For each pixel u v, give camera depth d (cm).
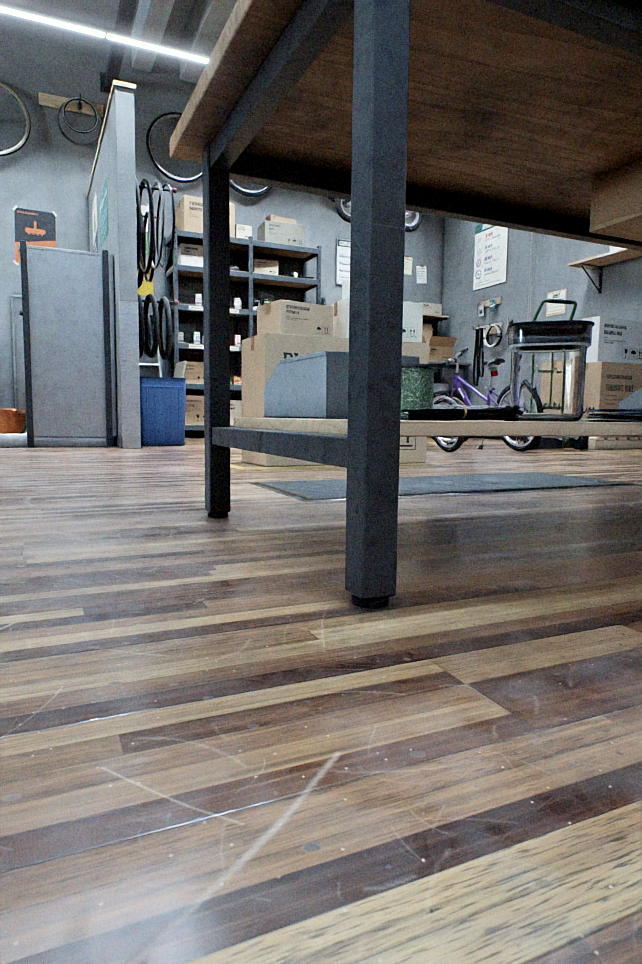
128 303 418.0
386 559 76.2
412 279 770.7
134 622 70.1
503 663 59.6
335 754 43.2
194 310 618.2
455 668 58.2
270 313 295.9
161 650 61.9
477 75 105.4
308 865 32.5
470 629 69.1
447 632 68.0
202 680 55.0
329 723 47.5
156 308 465.9
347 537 78.3
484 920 29.0
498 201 166.4
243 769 41.2
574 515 151.9
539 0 78.9
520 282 662.9
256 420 124.7
